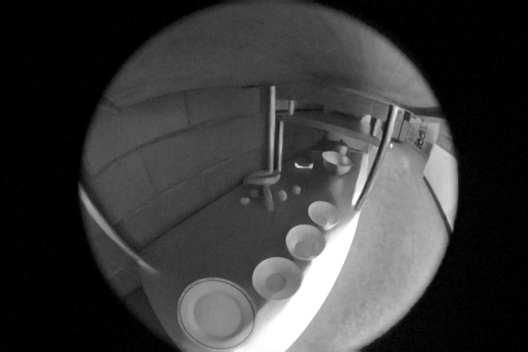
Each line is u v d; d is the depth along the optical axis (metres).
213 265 0.389
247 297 0.276
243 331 0.194
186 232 0.488
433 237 0.526
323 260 0.408
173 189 0.474
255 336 0.205
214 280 0.305
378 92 0.167
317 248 0.431
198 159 0.524
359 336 0.234
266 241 0.482
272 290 0.326
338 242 0.463
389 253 0.571
